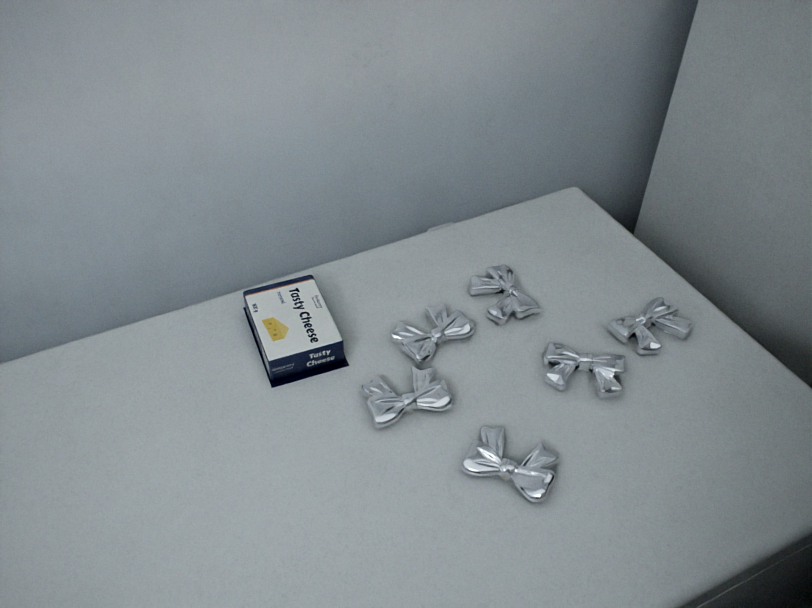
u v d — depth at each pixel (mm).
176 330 1006
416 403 909
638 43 1264
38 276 1019
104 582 759
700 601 789
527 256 1128
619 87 1307
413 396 907
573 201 1228
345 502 826
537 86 1219
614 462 870
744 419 919
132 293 1106
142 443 877
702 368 976
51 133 910
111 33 871
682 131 1289
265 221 1135
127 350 979
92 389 932
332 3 970
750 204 1210
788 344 1232
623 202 1517
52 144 918
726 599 856
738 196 1226
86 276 1053
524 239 1156
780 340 1244
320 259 1234
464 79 1142
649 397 940
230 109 996
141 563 773
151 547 785
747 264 1255
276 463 860
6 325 1044
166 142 983
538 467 849
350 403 923
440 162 1224
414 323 1023
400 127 1142
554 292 1073
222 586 757
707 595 787
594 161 1398
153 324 1013
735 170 1215
